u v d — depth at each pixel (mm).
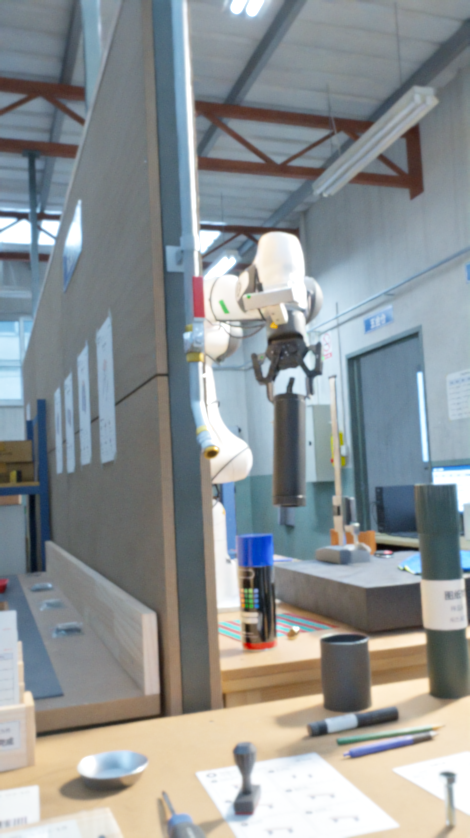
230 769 870
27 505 4921
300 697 1253
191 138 1114
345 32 4237
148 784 839
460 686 1101
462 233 4715
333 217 6431
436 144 4960
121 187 1397
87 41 1968
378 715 1000
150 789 825
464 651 1111
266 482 8120
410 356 9456
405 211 5341
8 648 934
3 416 7821
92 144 1739
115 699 1116
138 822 745
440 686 1107
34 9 3903
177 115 1113
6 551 3067
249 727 1018
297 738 965
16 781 868
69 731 1140
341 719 983
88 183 1817
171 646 1120
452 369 4849
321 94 4920
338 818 730
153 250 1166
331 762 877
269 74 4623
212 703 1132
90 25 1974
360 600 1378
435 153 4974
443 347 4938
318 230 6723
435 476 4679
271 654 1268
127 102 1322
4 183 6033
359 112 5161
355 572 1575
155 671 1135
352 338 6152
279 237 1457
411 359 9457
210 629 1141
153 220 1170
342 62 4531
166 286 1164
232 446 1836
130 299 1338
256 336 8310
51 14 3937
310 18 4084
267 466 8079
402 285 5402
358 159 4472
